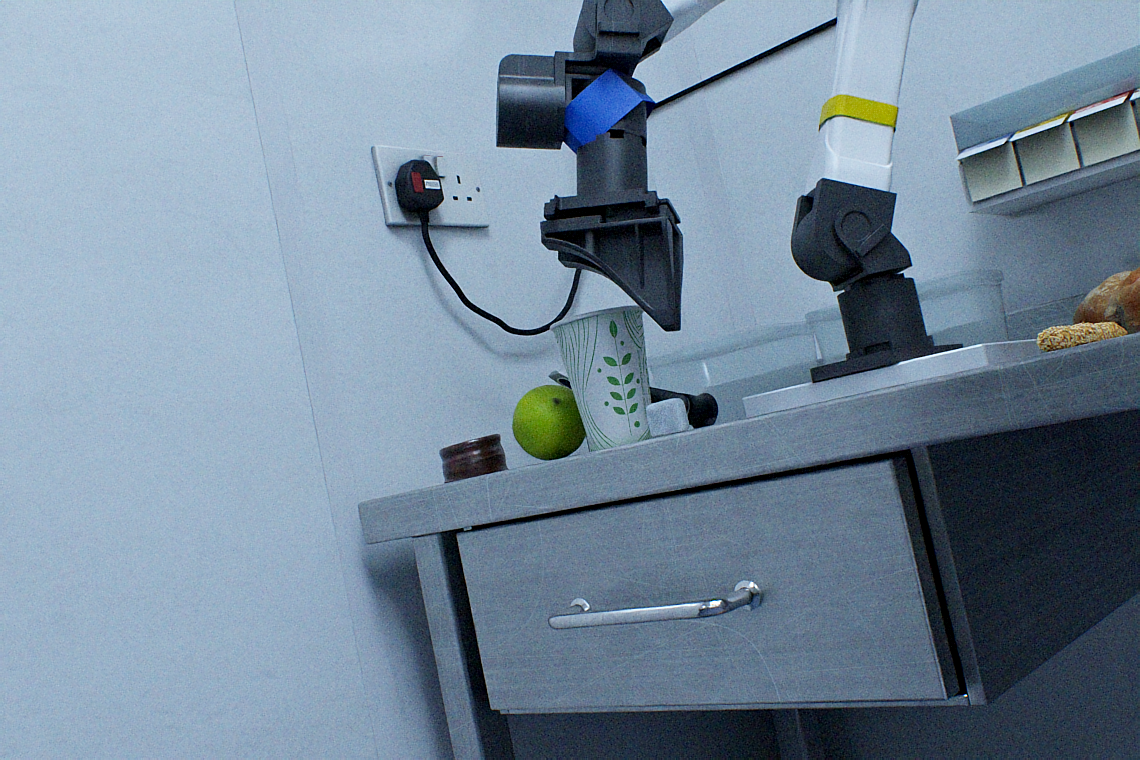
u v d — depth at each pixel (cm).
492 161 134.3
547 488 90.3
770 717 151.3
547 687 95.0
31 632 86.1
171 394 98.3
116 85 100.6
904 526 73.3
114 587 91.3
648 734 133.3
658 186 157.4
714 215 151.6
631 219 88.5
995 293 128.3
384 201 119.8
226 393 102.2
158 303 99.2
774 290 146.7
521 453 127.7
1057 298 124.0
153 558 94.1
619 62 91.7
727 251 150.7
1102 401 62.8
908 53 132.8
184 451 98.1
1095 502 94.8
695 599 84.4
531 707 96.4
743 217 148.9
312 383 108.9
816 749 139.9
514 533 96.1
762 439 77.1
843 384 86.7
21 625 85.6
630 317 93.4
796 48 142.2
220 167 106.7
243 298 105.6
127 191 99.3
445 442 119.9
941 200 131.6
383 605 109.9
